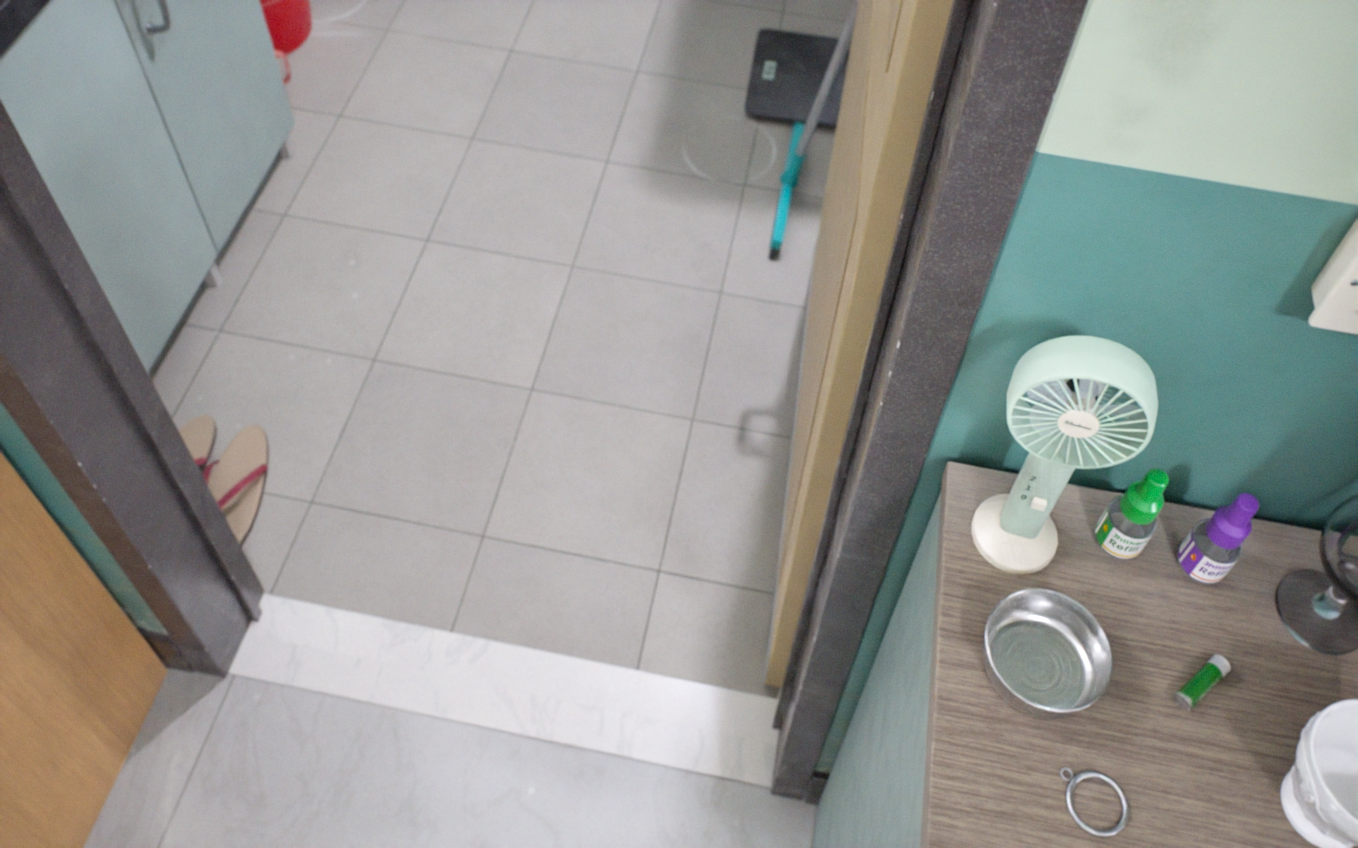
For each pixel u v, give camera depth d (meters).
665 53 2.588
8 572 1.283
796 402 1.965
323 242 2.199
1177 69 0.634
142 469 1.361
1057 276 0.769
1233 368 0.804
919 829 0.799
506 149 2.377
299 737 1.634
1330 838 0.755
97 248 1.704
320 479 1.888
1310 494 0.895
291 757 1.617
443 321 2.098
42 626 1.362
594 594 1.788
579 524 1.860
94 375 1.236
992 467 0.946
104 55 1.646
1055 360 0.724
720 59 2.585
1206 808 0.769
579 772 1.623
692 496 1.902
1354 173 0.663
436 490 1.886
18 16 1.450
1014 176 0.699
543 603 1.775
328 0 2.646
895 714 1.005
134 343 1.842
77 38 1.581
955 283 0.778
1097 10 0.616
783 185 2.278
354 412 1.970
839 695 1.321
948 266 0.768
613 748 1.645
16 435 1.234
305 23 2.525
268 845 1.546
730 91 2.521
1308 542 0.896
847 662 1.251
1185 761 0.787
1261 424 0.844
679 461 1.941
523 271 2.179
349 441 1.934
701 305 2.150
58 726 1.429
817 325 1.534
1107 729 0.798
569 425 1.975
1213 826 0.762
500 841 1.563
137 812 1.563
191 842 1.544
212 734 1.631
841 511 1.129
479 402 1.994
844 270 1.124
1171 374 0.821
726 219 2.287
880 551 1.062
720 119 2.464
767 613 1.783
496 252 2.205
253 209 2.242
